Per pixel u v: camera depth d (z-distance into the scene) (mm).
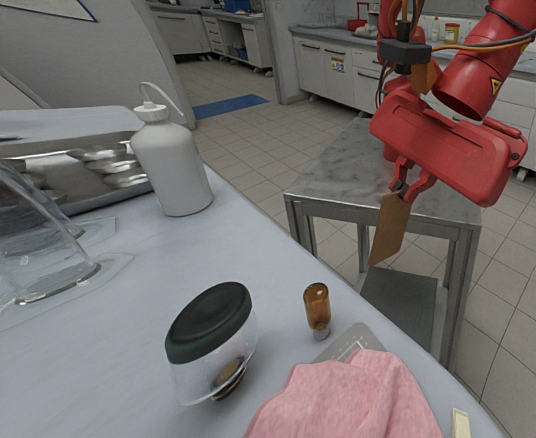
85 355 380
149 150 479
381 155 784
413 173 710
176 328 270
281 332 368
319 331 351
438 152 334
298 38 3340
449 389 324
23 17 2215
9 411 362
